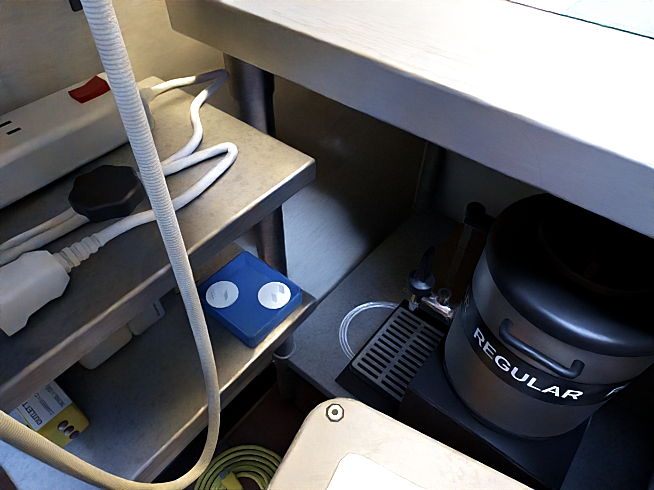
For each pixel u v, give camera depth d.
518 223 0.476
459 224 1.067
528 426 0.542
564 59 0.271
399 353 0.812
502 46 0.282
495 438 0.581
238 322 0.449
